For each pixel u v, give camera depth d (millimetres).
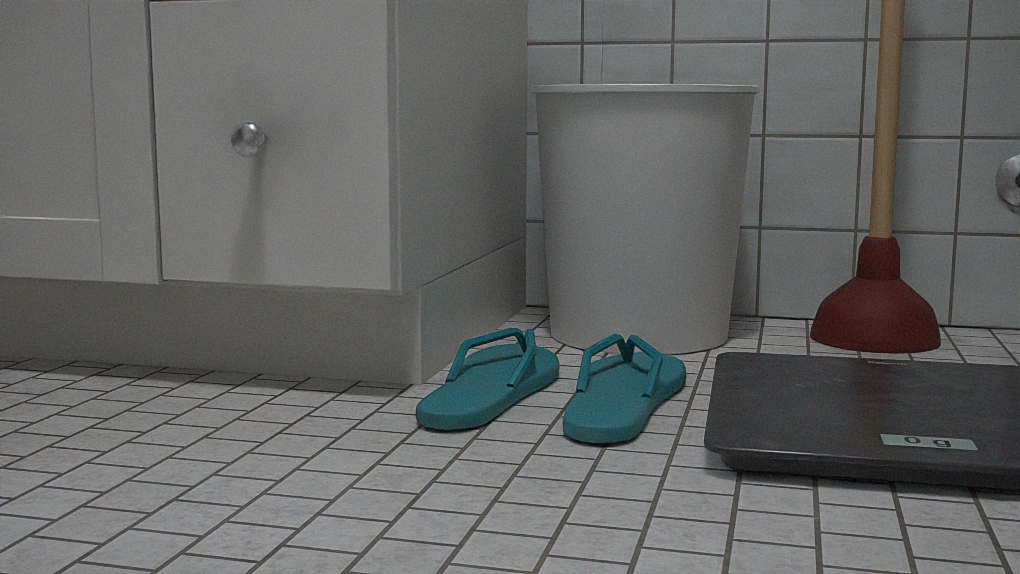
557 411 911
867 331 1133
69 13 958
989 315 1248
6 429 858
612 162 1075
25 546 631
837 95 1252
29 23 970
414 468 768
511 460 785
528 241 1370
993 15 1199
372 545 634
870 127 1249
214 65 923
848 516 680
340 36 891
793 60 1259
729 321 1291
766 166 1284
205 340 1045
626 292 1100
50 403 932
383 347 999
